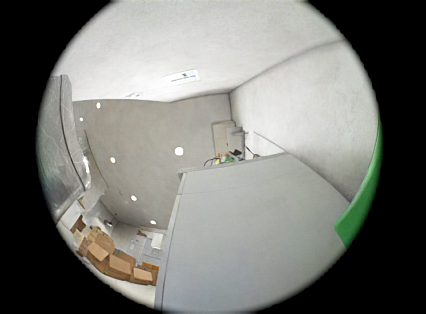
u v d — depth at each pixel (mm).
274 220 195
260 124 832
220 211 268
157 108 1750
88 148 1751
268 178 359
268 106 646
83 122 1636
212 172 470
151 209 2741
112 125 1785
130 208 2813
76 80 101
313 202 184
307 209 176
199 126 1901
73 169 76
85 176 103
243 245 156
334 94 149
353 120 94
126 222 3367
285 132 515
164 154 2068
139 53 202
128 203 2704
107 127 1788
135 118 1782
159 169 2191
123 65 222
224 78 758
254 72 598
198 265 120
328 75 141
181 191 373
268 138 734
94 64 116
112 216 3182
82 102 1416
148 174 2238
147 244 2345
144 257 1705
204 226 225
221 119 1869
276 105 549
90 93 246
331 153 209
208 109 1802
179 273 97
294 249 96
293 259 74
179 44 228
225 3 71
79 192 80
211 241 181
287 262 75
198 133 1944
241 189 340
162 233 3076
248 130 1152
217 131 1728
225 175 434
